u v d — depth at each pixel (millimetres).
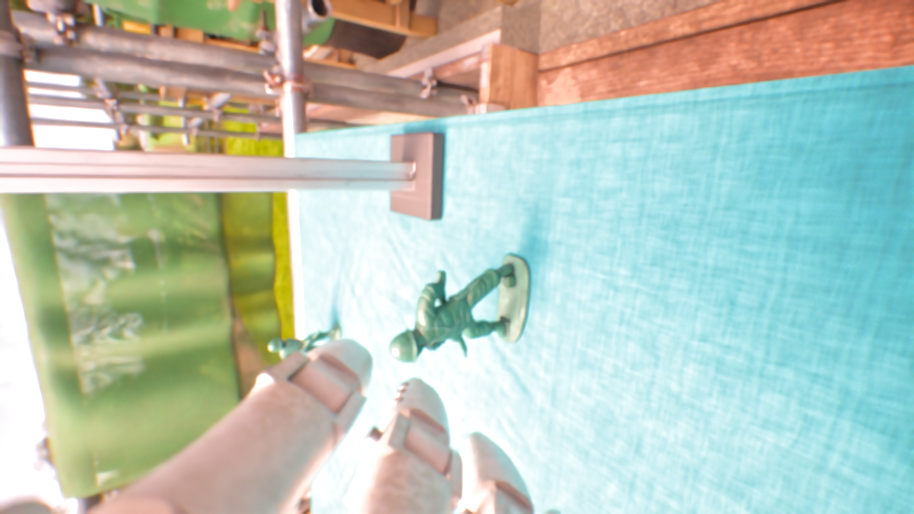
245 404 51
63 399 715
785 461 141
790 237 133
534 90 1234
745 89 139
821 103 124
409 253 338
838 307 125
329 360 75
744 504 153
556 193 209
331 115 2252
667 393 172
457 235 281
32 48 632
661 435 176
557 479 229
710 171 150
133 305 746
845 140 120
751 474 150
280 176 248
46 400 703
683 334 164
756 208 140
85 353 709
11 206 631
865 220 119
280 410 51
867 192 118
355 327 455
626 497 194
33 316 671
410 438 68
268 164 239
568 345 213
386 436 66
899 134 112
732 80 824
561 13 1137
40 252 659
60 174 192
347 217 440
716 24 836
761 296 141
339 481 564
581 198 197
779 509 144
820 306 129
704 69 862
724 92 144
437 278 213
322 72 1137
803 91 127
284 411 51
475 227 265
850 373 125
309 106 2459
